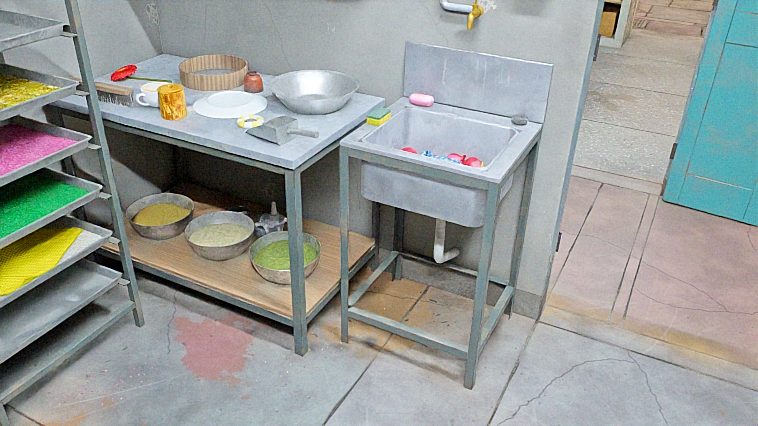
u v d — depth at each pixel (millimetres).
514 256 2447
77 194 2159
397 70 2351
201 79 2406
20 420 2079
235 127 2137
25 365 2289
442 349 2208
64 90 1933
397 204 2054
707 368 2349
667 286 2777
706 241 3095
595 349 2425
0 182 1826
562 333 2499
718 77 3025
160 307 2581
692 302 2684
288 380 2254
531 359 2371
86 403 2144
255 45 2598
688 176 3286
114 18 2574
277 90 2316
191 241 2579
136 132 2225
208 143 2064
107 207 2792
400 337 2458
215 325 2495
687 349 2437
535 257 2435
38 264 2113
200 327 2483
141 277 2750
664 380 2293
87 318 2514
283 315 2306
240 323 2508
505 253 2490
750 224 3240
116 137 2738
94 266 2390
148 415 2106
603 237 3105
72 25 1892
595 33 2038
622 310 2629
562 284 2773
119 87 2274
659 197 3469
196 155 3049
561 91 2107
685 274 2856
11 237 1900
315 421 2100
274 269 2421
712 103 3086
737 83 2992
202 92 2413
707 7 7435
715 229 3192
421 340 2235
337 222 2824
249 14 2544
